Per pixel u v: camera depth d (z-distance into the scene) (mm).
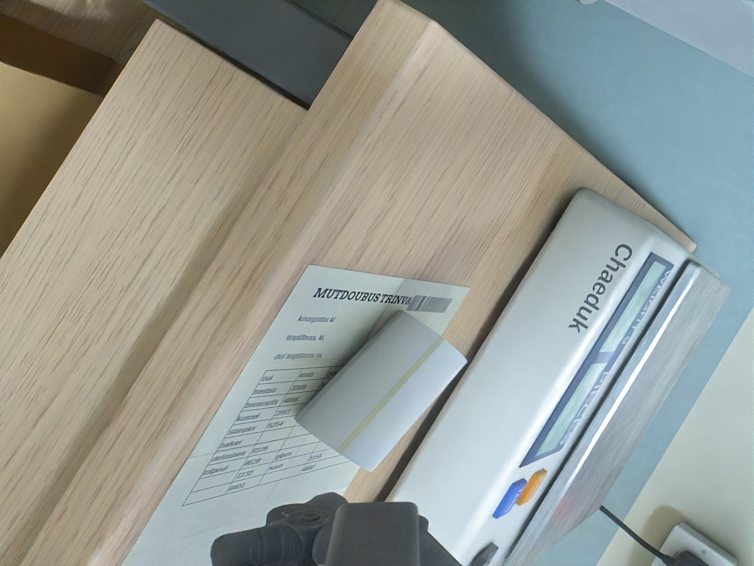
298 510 182
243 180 280
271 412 289
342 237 270
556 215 435
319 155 253
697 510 802
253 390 272
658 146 867
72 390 279
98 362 279
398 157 274
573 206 416
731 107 859
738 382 813
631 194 536
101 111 295
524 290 413
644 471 817
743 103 857
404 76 254
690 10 150
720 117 859
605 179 474
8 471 279
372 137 256
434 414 432
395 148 270
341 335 303
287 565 163
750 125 852
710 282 554
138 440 249
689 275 496
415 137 277
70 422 278
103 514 247
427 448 410
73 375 280
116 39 799
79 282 286
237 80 286
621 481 820
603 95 888
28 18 716
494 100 311
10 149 563
